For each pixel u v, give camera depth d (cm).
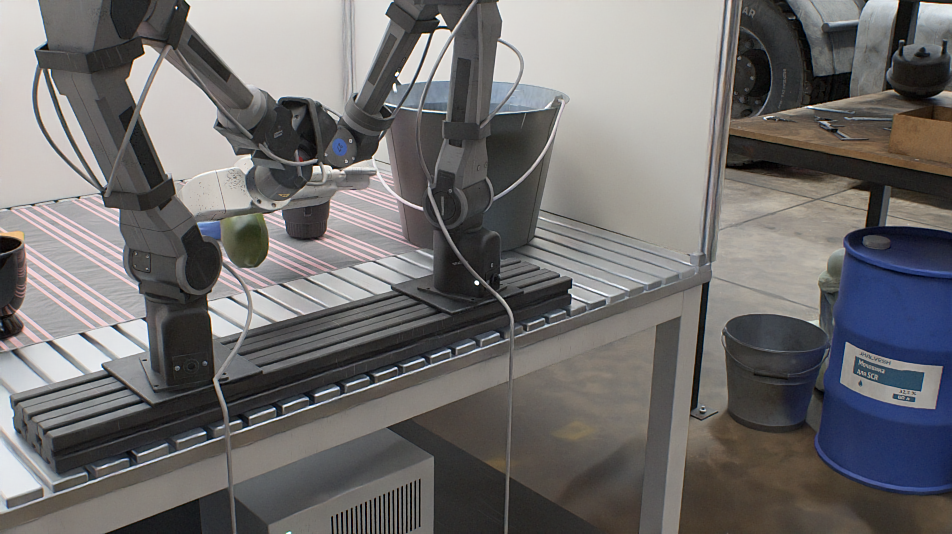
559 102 160.0
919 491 252.5
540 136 160.2
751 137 257.0
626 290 150.7
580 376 315.1
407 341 125.4
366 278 152.8
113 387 107.2
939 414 246.4
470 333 131.6
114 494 102.6
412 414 128.0
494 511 199.8
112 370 109.8
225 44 205.4
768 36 547.3
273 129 114.5
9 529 96.1
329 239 170.5
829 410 265.1
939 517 243.8
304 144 121.5
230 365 111.6
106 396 105.2
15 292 127.1
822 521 241.2
